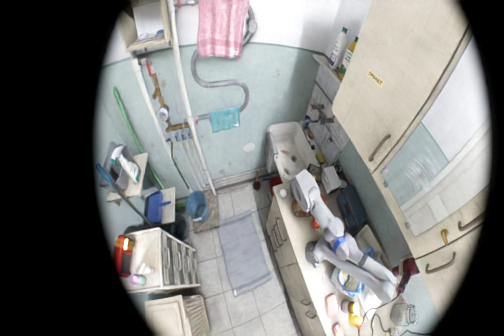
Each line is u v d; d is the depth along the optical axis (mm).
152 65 478
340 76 831
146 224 699
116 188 377
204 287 944
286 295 1137
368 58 395
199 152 986
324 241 615
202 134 1003
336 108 574
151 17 379
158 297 590
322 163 1180
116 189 377
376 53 364
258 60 871
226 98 931
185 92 666
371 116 425
